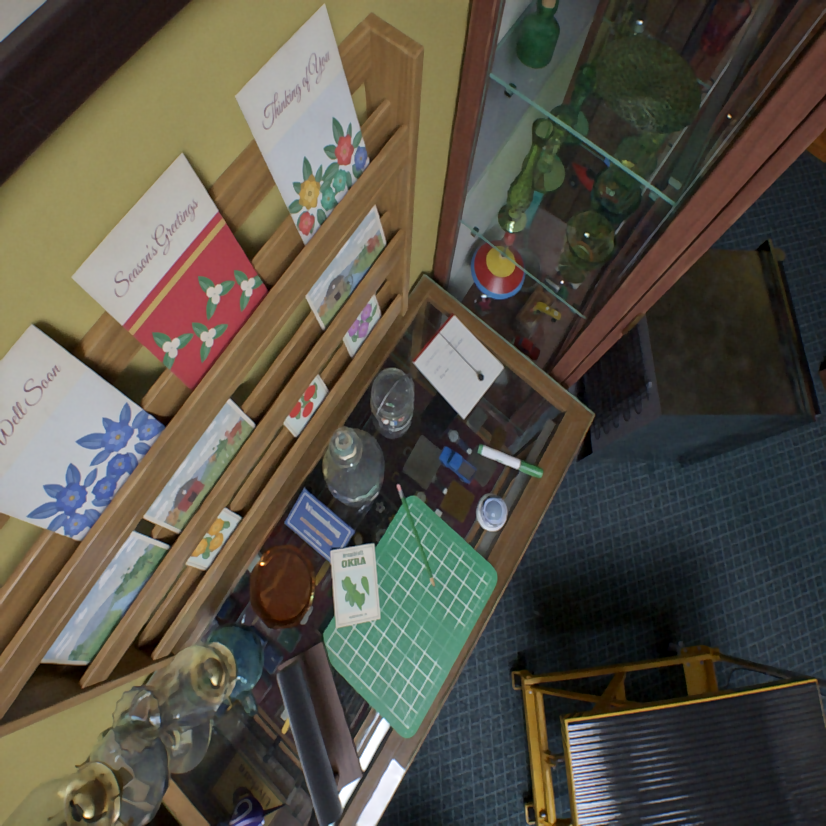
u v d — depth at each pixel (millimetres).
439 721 1574
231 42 289
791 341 1286
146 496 371
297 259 400
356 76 404
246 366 408
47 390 283
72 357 288
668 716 1021
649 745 1005
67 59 194
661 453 1678
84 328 304
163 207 298
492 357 903
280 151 355
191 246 326
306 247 403
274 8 303
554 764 1363
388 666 758
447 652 765
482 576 798
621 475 1811
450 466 826
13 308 252
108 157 257
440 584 794
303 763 616
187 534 482
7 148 191
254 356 412
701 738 1009
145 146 274
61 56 192
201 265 339
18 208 227
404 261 641
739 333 1298
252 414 526
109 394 319
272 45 319
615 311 719
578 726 1015
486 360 901
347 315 563
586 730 1013
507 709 1586
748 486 1805
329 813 598
